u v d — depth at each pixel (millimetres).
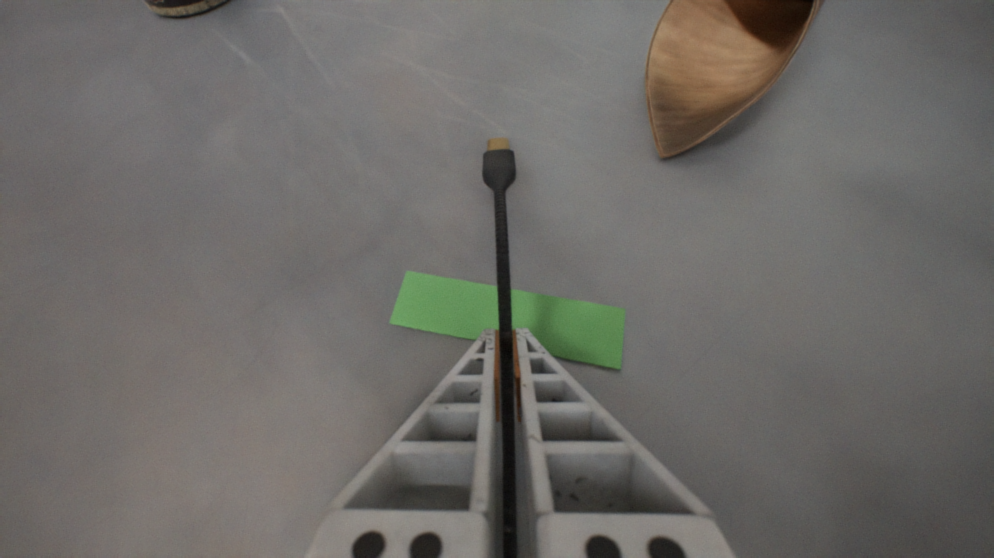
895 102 186
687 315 151
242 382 155
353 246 178
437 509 77
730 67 203
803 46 207
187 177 205
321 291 170
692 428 135
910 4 213
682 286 157
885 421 131
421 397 147
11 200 209
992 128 175
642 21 226
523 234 173
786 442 131
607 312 153
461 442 74
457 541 54
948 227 157
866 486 124
